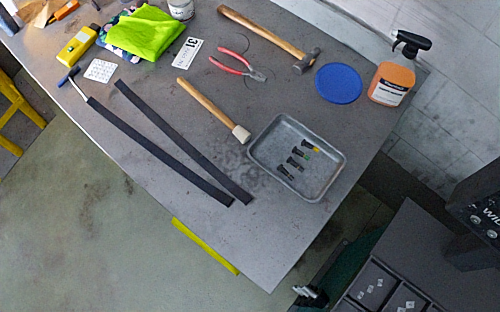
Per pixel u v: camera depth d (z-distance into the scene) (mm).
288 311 1564
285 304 1603
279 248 813
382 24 879
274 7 1052
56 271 1623
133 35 962
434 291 852
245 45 999
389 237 904
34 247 1660
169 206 843
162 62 980
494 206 523
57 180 1791
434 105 981
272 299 1611
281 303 1605
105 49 1000
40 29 1043
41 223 1707
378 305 844
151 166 876
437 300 844
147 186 858
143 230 1713
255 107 932
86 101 917
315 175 867
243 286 1631
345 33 964
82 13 1059
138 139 892
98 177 1801
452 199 633
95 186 1784
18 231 1686
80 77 967
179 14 990
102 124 914
